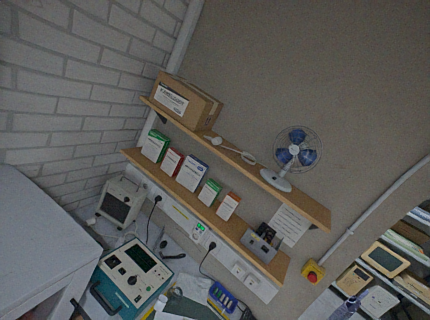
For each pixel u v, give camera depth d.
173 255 1.356
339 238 1.040
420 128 0.874
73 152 1.089
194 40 1.188
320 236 1.073
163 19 1.063
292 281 1.165
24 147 0.916
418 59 0.855
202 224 1.224
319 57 0.964
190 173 1.186
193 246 1.400
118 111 1.155
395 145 0.906
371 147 0.937
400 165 0.910
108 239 1.248
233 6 1.081
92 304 0.982
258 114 1.105
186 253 1.414
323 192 1.037
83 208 1.342
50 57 0.809
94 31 0.864
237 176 1.203
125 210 1.293
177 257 1.278
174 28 1.143
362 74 0.914
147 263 1.116
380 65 0.890
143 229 1.412
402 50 0.866
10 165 0.901
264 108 1.089
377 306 3.073
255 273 1.184
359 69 0.916
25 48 0.760
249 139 1.143
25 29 0.743
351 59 0.922
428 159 0.859
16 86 0.793
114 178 1.307
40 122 0.899
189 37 1.176
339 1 0.917
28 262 0.661
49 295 0.690
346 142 0.969
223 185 1.247
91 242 0.772
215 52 1.150
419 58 0.854
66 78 0.880
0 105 0.796
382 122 0.911
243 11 1.065
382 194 0.947
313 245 1.092
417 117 0.872
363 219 0.966
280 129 1.072
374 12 0.883
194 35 1.184
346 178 0.990
